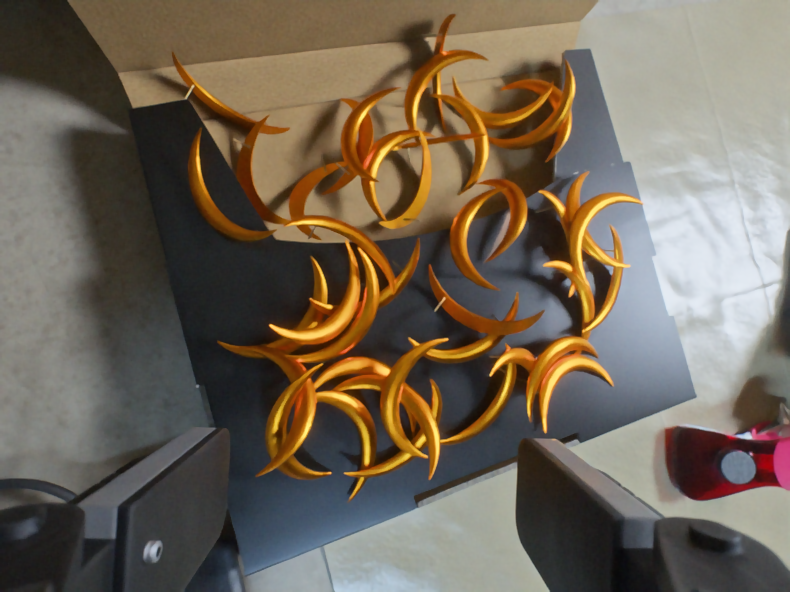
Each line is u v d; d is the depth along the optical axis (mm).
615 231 217
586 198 233
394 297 200
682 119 287
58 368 194
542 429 213
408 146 230
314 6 182
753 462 242
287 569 208
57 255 198
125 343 201
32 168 199
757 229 293
